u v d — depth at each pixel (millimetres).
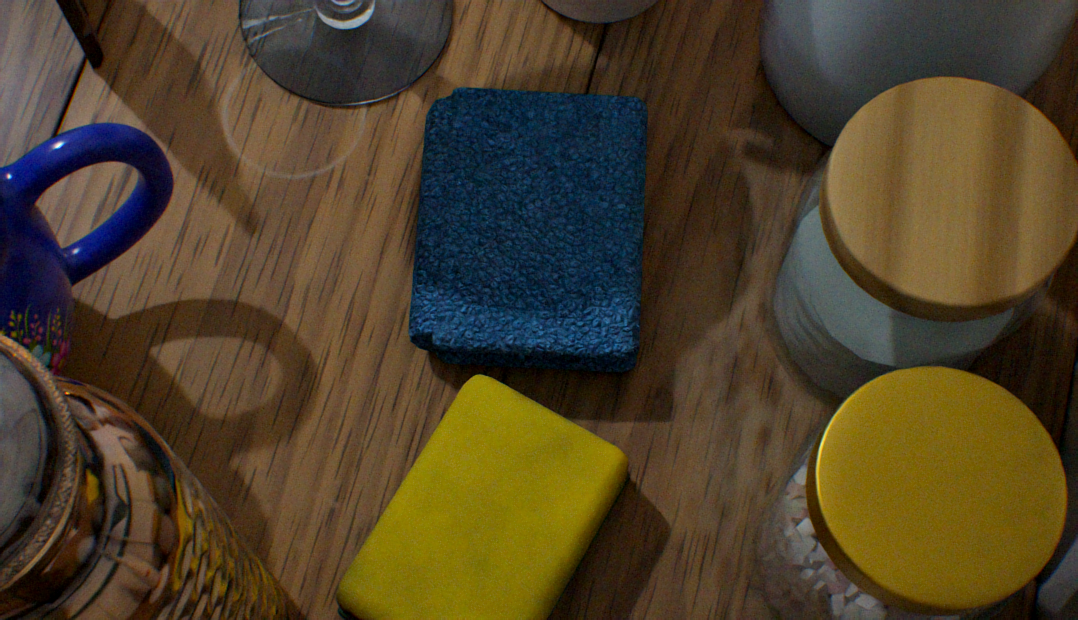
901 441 434
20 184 479
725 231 583
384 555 510
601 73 603
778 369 566
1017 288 459
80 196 583
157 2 609
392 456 553
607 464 521
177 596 359
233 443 554
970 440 435
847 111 557
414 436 556
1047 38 529
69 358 563
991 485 431
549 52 606
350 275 575
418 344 552
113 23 606
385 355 565
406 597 506
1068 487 541
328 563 541
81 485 318
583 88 601
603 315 541
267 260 576
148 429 357
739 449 557
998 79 533
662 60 605
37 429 290
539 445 523
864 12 515
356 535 544
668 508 549
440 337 538
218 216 581
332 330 568
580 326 540
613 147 562
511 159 560
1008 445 435
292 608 536
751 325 572
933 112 477
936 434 435
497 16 610
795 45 551
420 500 516
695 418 560
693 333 570
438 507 515
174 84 598
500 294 543
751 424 560
